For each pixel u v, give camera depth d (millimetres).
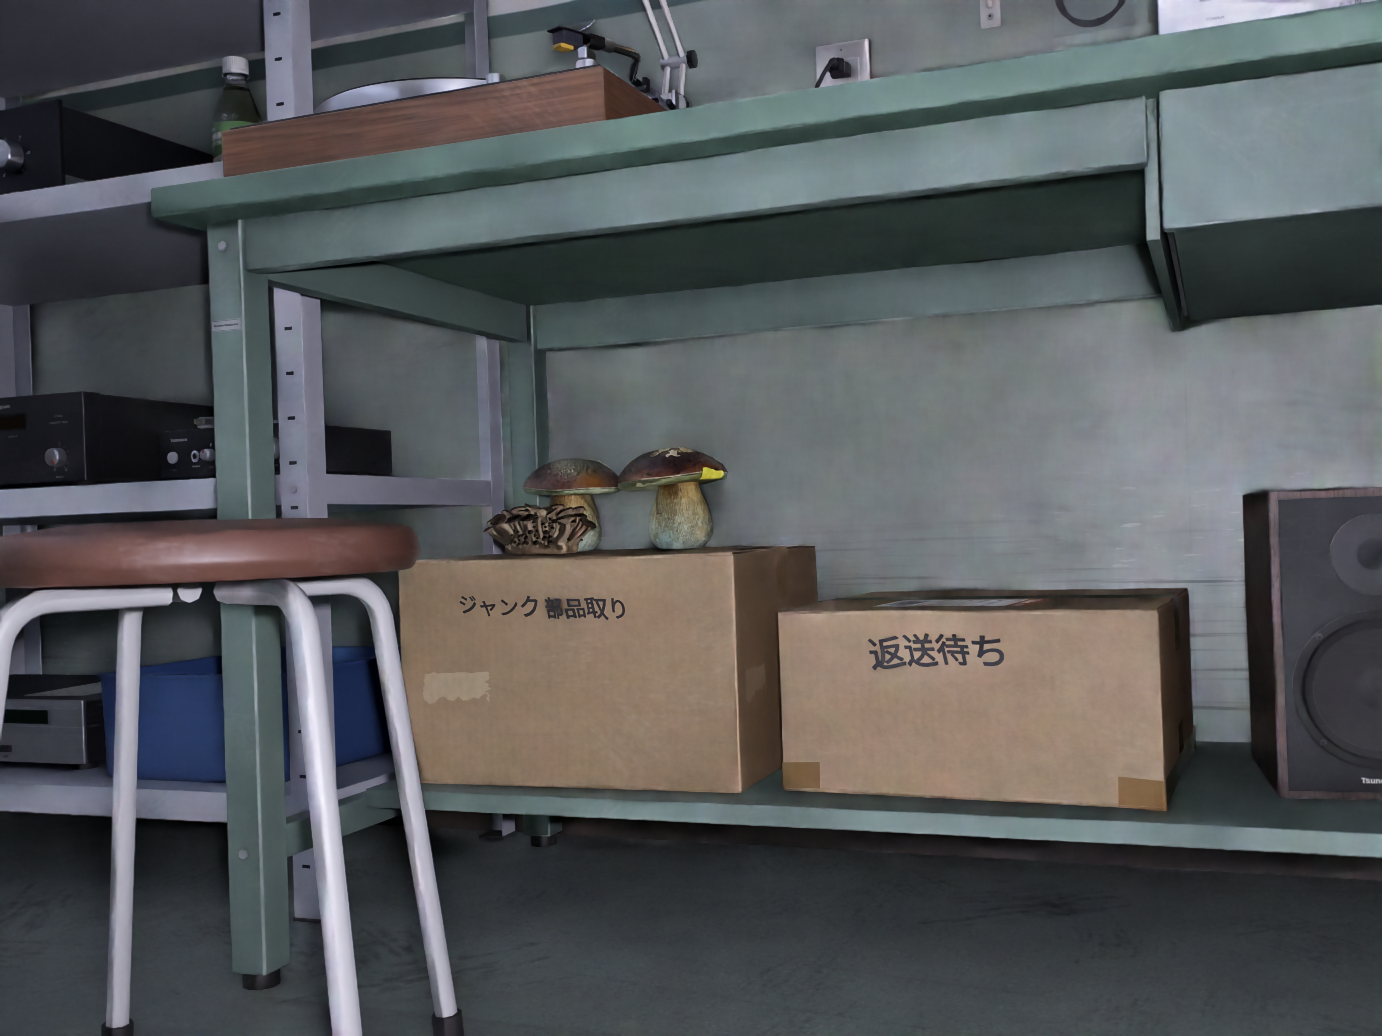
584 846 1859
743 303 1759
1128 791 1234
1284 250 1135
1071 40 1678
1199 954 1325
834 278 1716
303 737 898
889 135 1087
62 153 1757
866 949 1372
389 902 1611
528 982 1308
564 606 1423
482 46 1940
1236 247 1114
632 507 1894
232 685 1316
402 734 1117
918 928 1437
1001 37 1708
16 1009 1287
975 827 1232
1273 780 1292
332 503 1583
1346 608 1239
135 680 1120
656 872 1706
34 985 1355
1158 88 1006
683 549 1593
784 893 1589
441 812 2005
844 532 1786
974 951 1355
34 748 1784
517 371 1866
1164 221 1000
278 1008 1261
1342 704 1239
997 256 1632
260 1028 1211
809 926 1457
